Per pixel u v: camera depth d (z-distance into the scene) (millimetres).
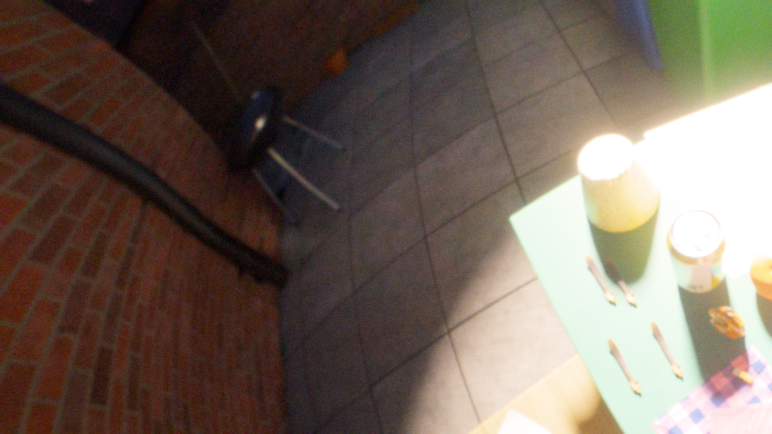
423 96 1460
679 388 458
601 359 462
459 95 1452
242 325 813
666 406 452
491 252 1253
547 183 1329
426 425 1092
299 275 1196
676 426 446
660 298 484
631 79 1474
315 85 1559
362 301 1183
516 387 1145
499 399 1132
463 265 1237
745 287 492
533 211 508
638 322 475
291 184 1332
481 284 1222
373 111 1448
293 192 1316
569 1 1650
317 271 1205
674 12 871
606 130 1396
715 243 384
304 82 1417
